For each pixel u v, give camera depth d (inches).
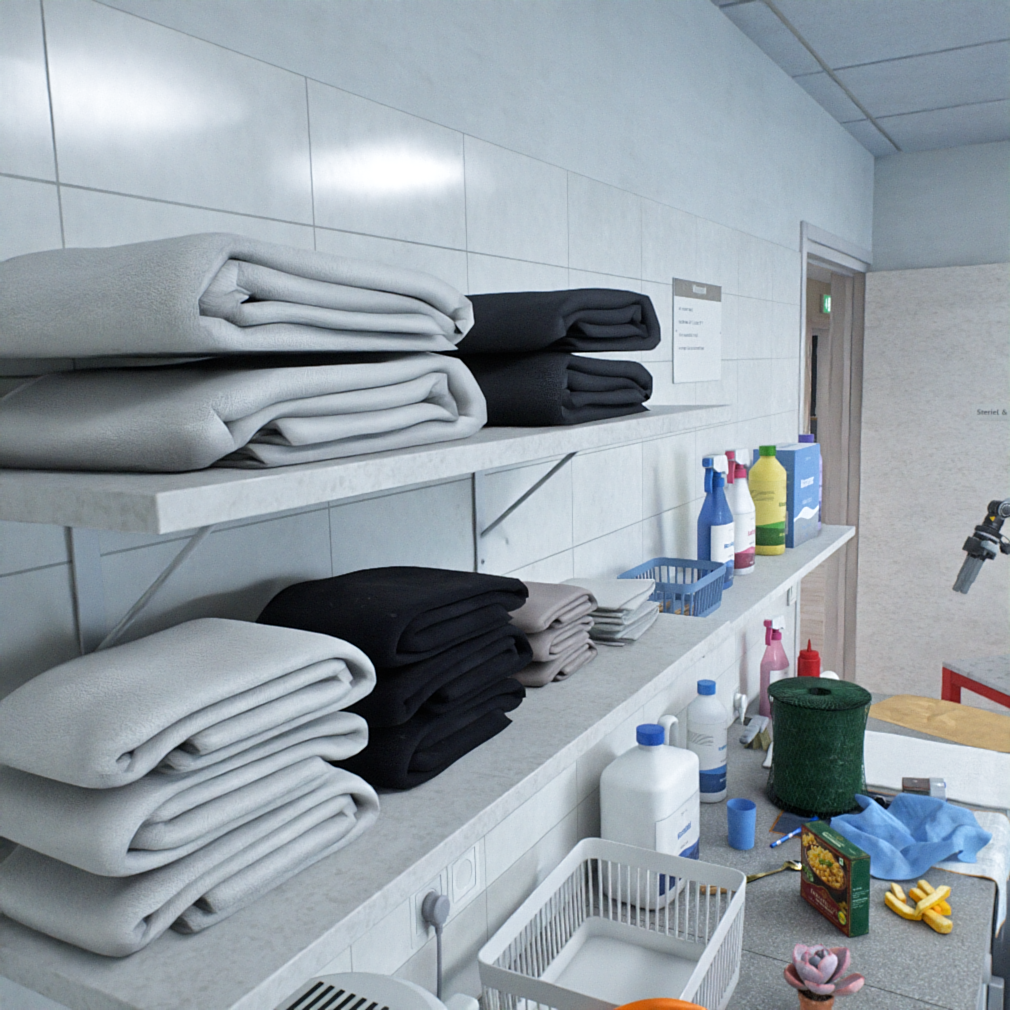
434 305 31.24
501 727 37.83
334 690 28.27
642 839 62.71
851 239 135.09
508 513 51.51
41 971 23.77
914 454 143.16
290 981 23.62
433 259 47.88
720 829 74.12
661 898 63.24
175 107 33.98
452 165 48.92
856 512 150.29
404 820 30.74
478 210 51.22
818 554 86.32
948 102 115.90
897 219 145.78
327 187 40.95
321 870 27.82
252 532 38.15
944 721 94.74
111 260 24.35
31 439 24.21
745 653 98.79
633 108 68.67
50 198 30.06
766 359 100.14
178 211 34.30
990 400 137.22
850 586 152.25
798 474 89.15
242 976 23.06
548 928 55.73
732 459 77.25
